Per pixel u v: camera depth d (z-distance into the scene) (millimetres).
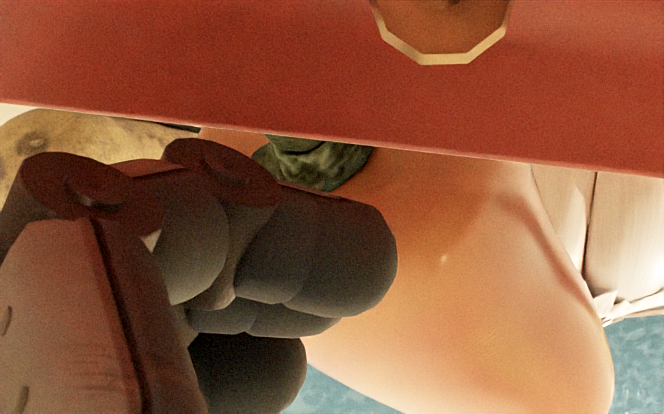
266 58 194
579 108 196
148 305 125
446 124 196
